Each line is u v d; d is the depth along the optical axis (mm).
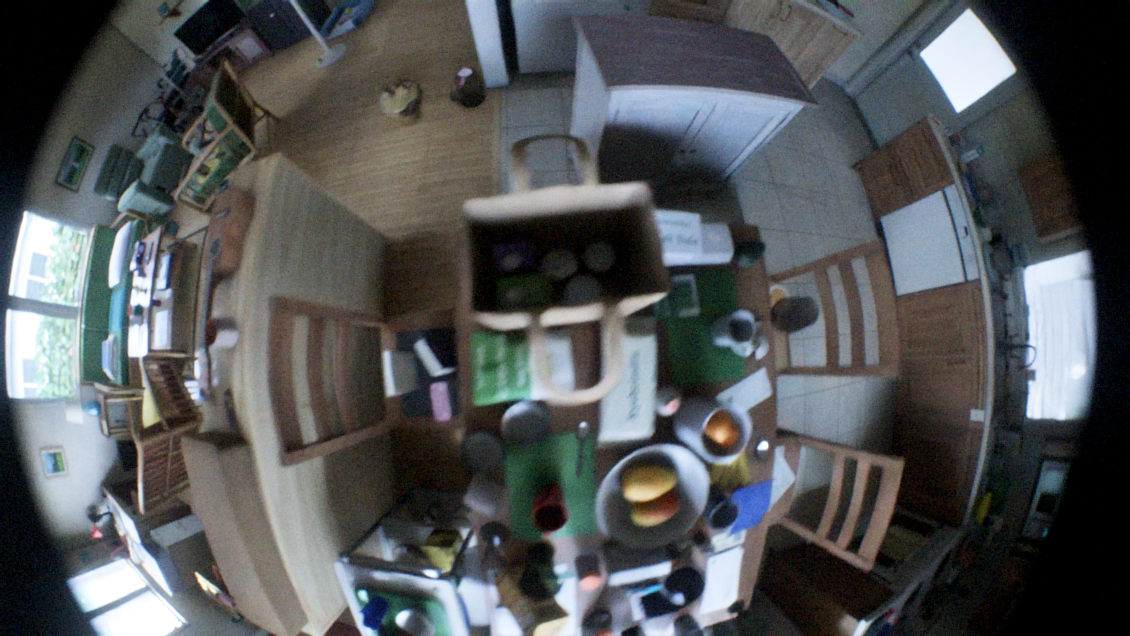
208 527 449
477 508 661
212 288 566
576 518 715
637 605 685
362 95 1652
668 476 654
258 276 655
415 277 1535
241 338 609
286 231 761
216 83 790
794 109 762
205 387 537
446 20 1718
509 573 637
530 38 1318
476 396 729
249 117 1290
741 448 566
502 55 1372
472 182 1577
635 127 919
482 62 1409
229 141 1109
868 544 545
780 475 1001
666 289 483
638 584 668
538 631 486
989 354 601
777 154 1603
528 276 585
